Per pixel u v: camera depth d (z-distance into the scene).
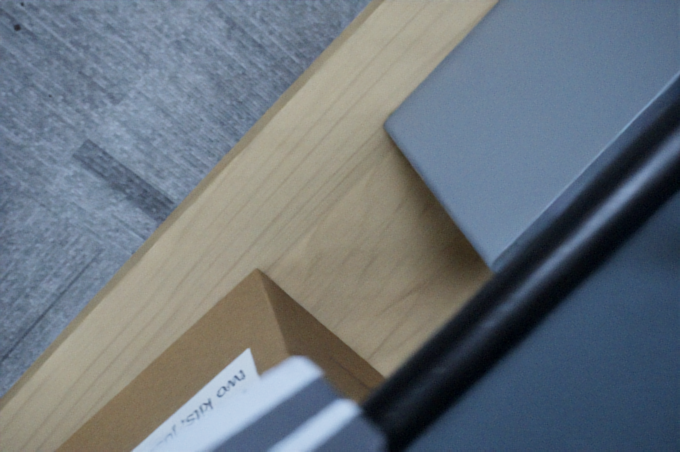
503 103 0.598
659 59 0.515
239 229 0.705
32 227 0.897
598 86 0.540
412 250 0.752
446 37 0.675
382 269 0.753
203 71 0.870
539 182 0.532
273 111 0.677
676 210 0.189
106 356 0.726
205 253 0.707
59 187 0.886
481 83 0.628
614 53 0.546
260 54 0.876
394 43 0.668
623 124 0.508
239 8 0.851
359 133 0.693
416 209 0.736
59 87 0.842
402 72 0.680
